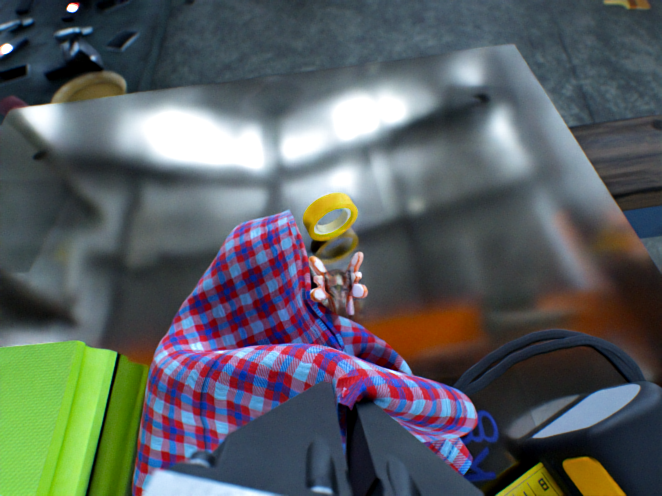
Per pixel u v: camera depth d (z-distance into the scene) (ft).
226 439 0.276
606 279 0.800
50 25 4.612
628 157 1.065
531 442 0.617
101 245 0.945
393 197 0.958
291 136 1.105
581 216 0.888
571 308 0.773
